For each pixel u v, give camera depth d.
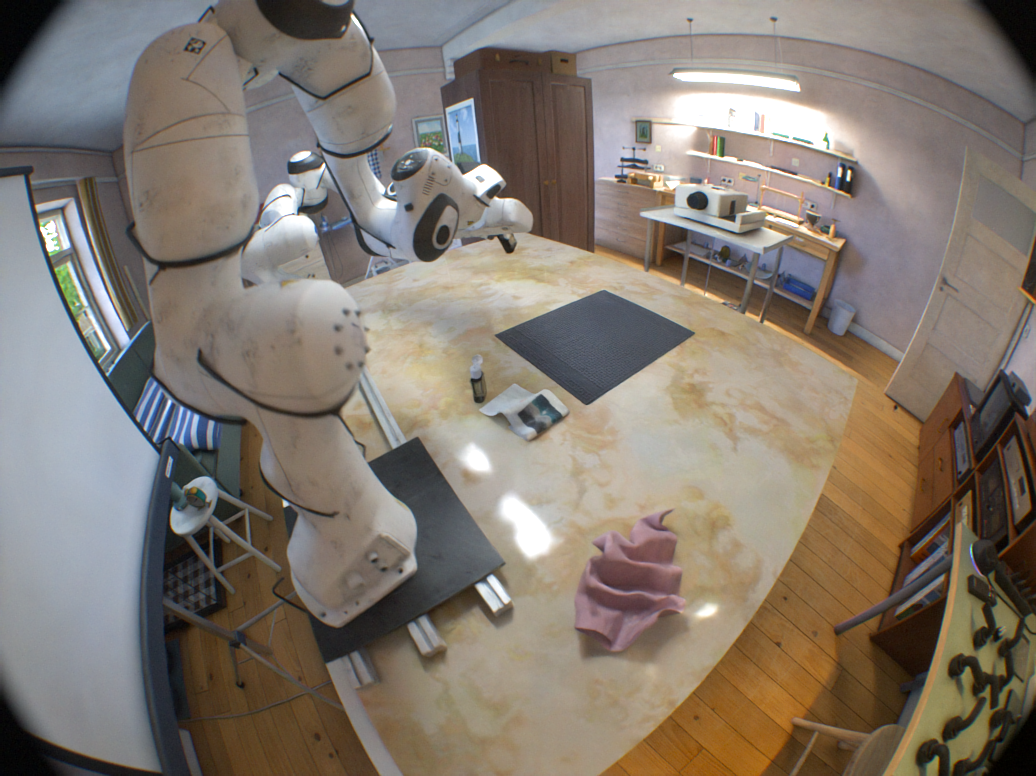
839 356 2.079
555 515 0.508
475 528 0.463
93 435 0.385
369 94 0.261
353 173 0.401
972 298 0.780
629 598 0.370
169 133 0.095
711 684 0.785
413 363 0.852
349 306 0.227
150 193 0.107
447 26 2.053
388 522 0.390
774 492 0.478
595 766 0.228
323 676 0.872
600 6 1.709
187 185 0.123
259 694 0.745
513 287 1.156
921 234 1.310
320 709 0.762
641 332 0.877
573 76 1.717
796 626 0.846
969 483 0.517
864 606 0.776
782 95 1.779
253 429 1.966
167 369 0.186
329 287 0.214
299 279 0.212
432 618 0.393
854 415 1.594
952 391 0.917
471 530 0.460
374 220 0.476
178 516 0.895
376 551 0.377
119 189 1.334
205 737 0.484
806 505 0.444
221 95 0.113
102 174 0.993
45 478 0.183
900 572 0.751
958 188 0.761
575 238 2.539
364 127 0.291
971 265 0.717
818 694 0.597
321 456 0.282
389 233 0.468
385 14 1.508
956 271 0.850
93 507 0.314
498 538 0.485
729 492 0.496
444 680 0.326
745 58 1.802
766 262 2.929
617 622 0.361
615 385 0.723
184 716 0.512
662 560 0.422
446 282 1.252
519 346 0.865
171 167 0.109
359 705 0.290
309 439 0.253
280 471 0.260
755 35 1.538
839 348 2.163
